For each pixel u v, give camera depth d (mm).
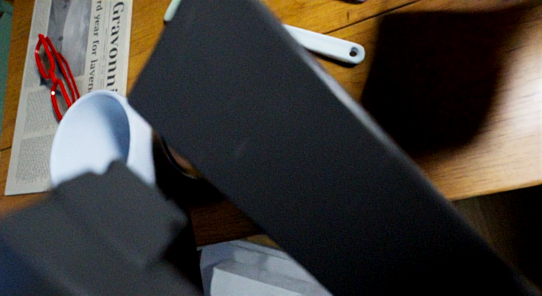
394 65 210
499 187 176
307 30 238
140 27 301
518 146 177
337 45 220
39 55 336
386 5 221
